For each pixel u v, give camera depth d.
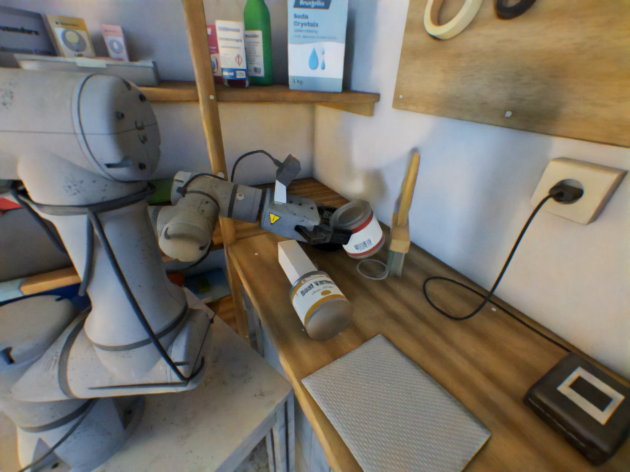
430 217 0.707
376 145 0.821
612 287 0.433
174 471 0.345
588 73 0.392
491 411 0.386
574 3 0.389
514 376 0.434
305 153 1.152
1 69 0.178
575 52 0.399
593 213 0.404
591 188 0.396
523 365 0.452
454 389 0.411
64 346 0.276
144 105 0.216
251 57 0.781
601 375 0.400
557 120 0.432
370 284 0.607
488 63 0.498
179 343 0.286
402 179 0.761
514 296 0.566
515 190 0.520
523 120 0.471
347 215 0.536
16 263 0.555
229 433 0.382
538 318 0.536
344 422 0.360
